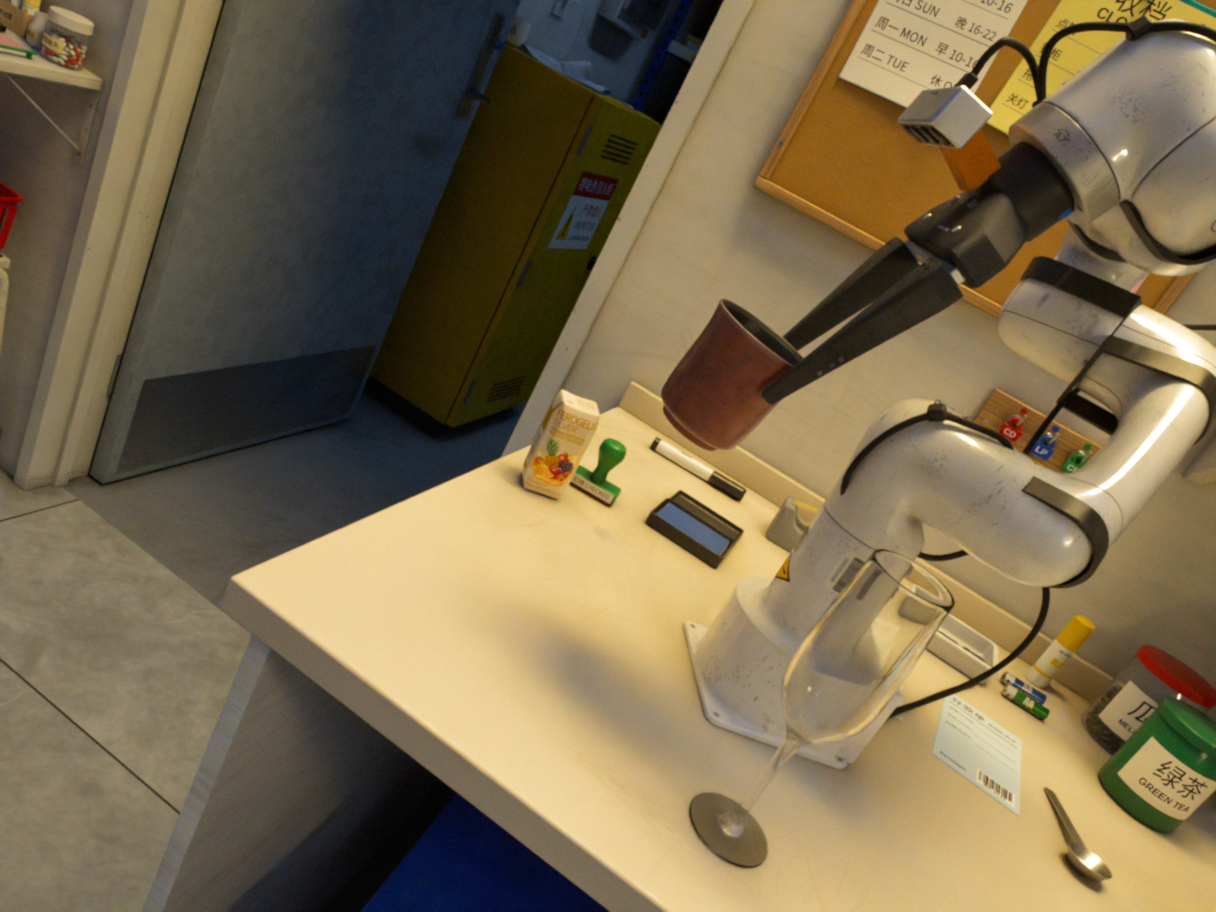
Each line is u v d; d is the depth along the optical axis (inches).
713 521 40.63
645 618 30.54
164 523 73.15
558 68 100.23
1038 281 28.54
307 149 72.03
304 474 89.25
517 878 36.30
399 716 21.64
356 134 76.20
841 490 26.31
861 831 25.73
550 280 109.01
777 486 46.63
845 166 42.41
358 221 83.38
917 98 22.63
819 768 27.53
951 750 32.33
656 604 31.75
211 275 70.63
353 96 73.21
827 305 24.70
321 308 86.08
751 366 22.62
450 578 27.23
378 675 22.13
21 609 59.16
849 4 41.31
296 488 86.44
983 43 39.29
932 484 24.60
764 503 46.31
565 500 35.68
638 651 28.54
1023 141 21.49
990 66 39.38
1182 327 27.08
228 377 79.61
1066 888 28.09
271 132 67.60
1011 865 27.78
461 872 35.31
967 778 31.13
